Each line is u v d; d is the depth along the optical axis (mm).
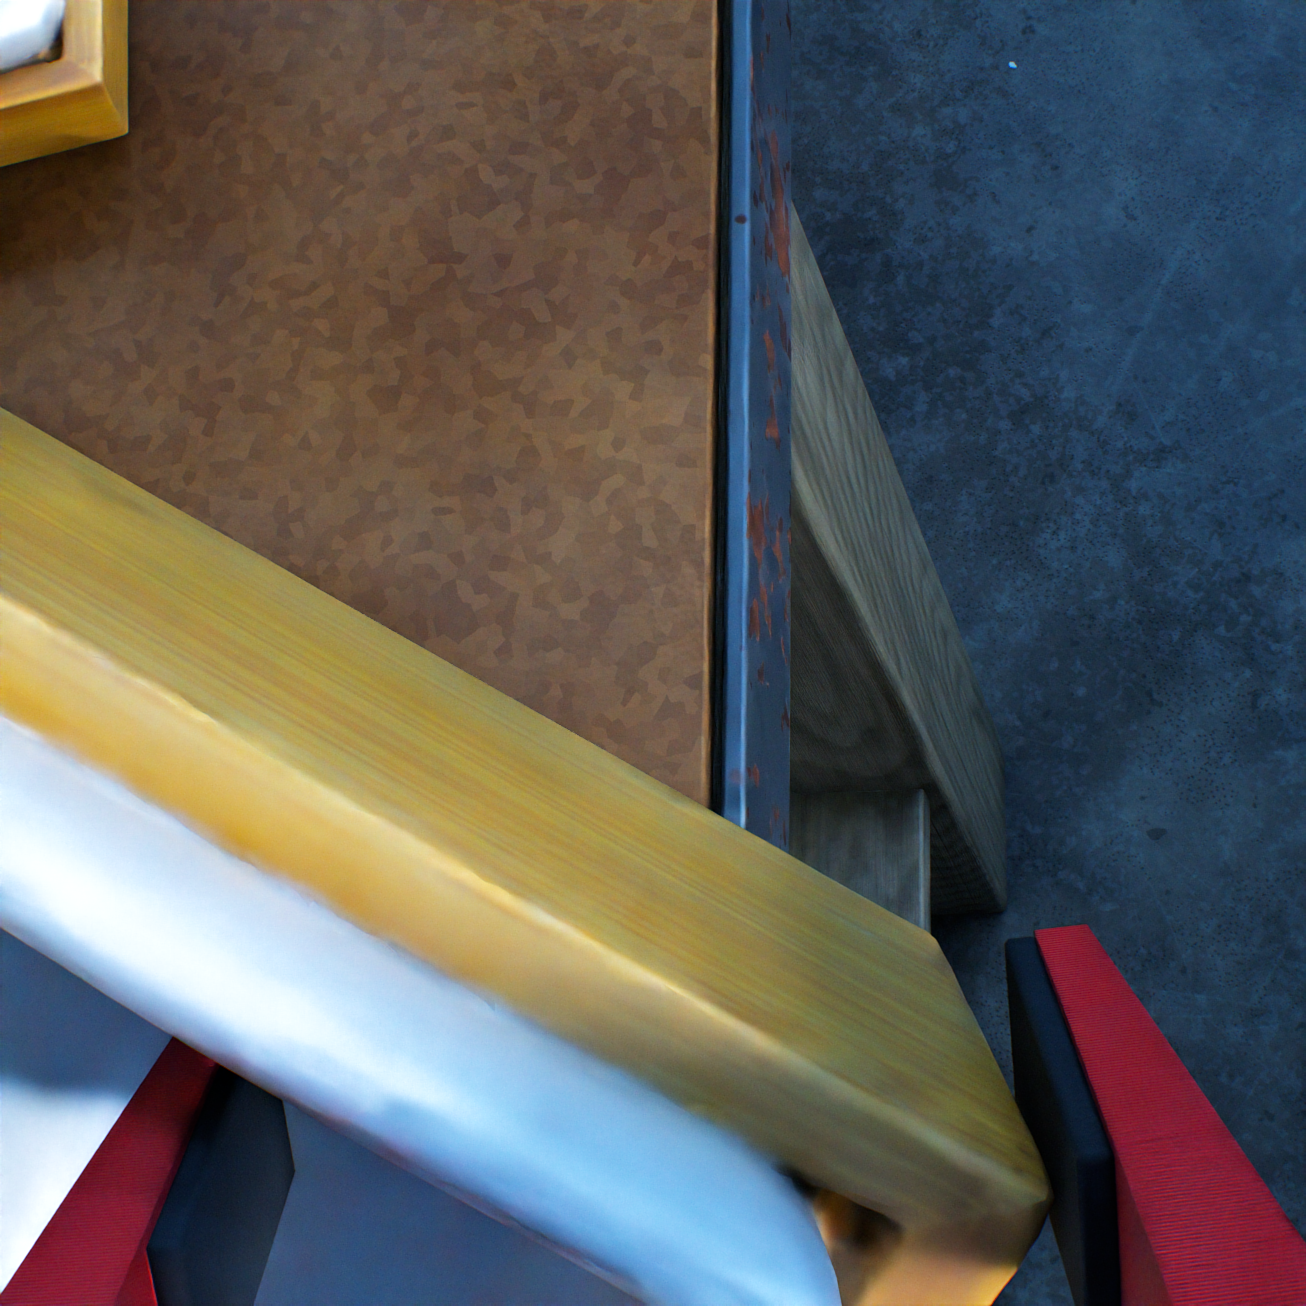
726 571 397
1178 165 1338
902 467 1323
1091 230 1339
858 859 1014
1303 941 1196
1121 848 1232
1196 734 1241
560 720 394
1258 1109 1176
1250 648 1247
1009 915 1236
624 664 395
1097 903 1227
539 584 402
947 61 1392
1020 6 1392
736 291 411
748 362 407
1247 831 1219
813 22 1421
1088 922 1225
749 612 395
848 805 1022
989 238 1352
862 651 851
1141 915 1220
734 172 418
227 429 426
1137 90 1358
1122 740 1249
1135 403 1302
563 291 418
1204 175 1332
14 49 411
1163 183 1337
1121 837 1234
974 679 1135
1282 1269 115
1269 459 1275
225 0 455
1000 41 1388
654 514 401
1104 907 1225
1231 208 1323
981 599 1290
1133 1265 126
